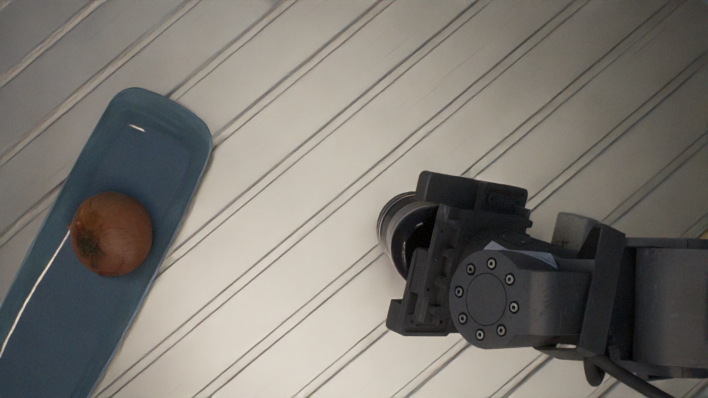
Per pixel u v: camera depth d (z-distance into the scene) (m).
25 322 0.931
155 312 0.936
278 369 0.934
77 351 0.931
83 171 0.929
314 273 0.936
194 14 0.946
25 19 0.947
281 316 0.935
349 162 0.940
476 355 0.933
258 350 0.946
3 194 0.941
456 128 0.940
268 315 0.935
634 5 0.943
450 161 0.939
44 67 0.945
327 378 0.945
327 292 0.948
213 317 0.936
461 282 0.592
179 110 0.914
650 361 0.569
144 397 0.934
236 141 0.941
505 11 0.943
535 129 0.939
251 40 0.944
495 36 0.943
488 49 0.942
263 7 0.945
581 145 0.939
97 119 0.943
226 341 0.935
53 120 0.955
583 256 0.608
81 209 0.876
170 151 0.937
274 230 0.938
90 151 0.926
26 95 0.944
